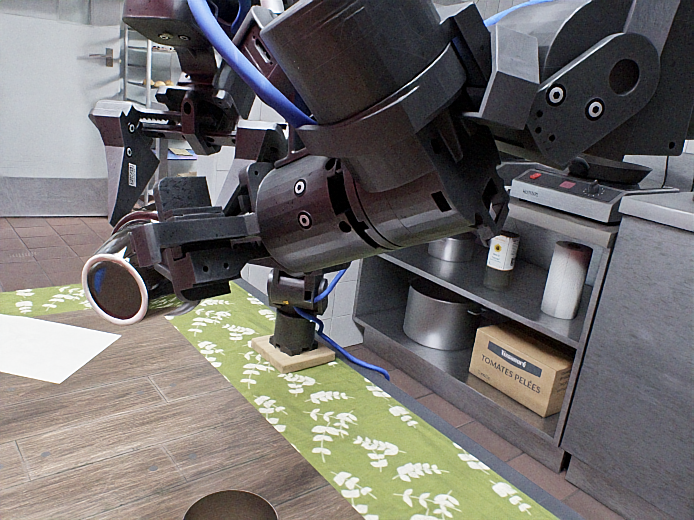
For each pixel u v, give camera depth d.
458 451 0.706
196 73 0.419
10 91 3.468
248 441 0.671
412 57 0.207
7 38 3.378
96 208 3.901
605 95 0.221
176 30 0.370
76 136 3.708
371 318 2.465
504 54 0.211
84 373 0.766
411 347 2.244
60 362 0.783
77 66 3.587
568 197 1.685
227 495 0.506
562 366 1.850
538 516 0.614
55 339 0.841
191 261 0.267
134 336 0.879
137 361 0.811
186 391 0.754
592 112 0.221
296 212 0.269
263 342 0.884
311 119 0.252
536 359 1.876
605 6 0.217
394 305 2.593
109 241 0.367
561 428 1.737
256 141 0.388
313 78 0.214
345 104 0.215
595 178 1.759
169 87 0.415
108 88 3.705
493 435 2.009
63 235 3.479
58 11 3.450
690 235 1.410
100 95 3.697
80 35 3.542
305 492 0.602
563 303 1.841
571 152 0.225
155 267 0.350
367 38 0.201
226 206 0.389
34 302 0.956
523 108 0.213
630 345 1.550
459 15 0.214
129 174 0.422
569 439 1.719
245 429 0.692
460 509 0.610
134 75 3.964
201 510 0.497
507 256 1.990
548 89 0.215
